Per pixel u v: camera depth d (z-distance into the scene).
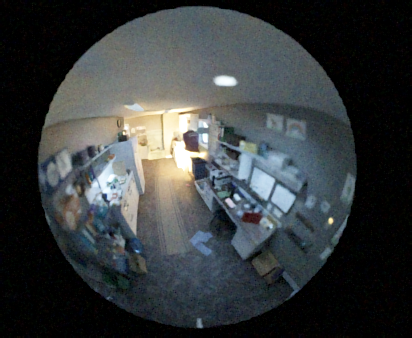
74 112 0.550
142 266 1.114
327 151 0.532
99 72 0.232
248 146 1.552
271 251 1.280
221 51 0.282
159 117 5.750
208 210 2.689
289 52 0.112
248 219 1.412
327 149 0.528
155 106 2.224
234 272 1.213
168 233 2.027
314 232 0.601
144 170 4.676
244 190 2.057
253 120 1.566
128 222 1.615
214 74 0.575
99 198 1.399
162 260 1.445
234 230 2.083
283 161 0.998
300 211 0.905
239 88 0.836
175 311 0.491
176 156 4.775
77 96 0.303
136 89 0.751
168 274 1.198
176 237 1.952
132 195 2.328
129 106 1.301
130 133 5.486
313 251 0.477
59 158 0.392
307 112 0.677
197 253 1.637
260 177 1.616
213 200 2.405
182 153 4.252
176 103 2.072
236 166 1.892
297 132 0.894
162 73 0.524
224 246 1.752
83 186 0.932
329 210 0.460
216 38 0.190
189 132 3.610
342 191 0.301
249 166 1.795
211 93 1.184
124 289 0.639
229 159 1.980
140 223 2.175
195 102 2.017
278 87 0.531
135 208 2.323
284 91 0.557
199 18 0.079
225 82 0.688
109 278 0.631
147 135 5.907
